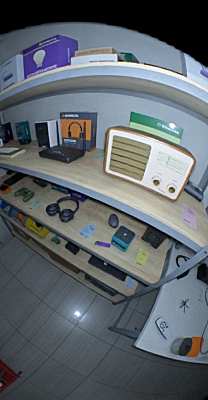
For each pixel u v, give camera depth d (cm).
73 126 50.1
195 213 32.0
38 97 49.5
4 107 63.9
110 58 9.7
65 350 94.6
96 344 97.8
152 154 28.3
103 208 83.9
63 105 52.9
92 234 71.9
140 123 34.0
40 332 106.0
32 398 50.3
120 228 64.3
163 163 28.5
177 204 34.3
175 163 26.1
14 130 86.5
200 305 45.5
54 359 88.0
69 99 48.1
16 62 14.5
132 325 106.5
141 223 76.0
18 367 77.6
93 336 103.3
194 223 29.4
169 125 27.3
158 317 47.9
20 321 111.9
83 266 98.5
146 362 76.1
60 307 122.9
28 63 15.8
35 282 139.3
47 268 149.6
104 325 109.7
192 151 34.7
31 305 123.5
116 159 36.4
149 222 34.2
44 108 59.1
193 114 19.9
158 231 56.2
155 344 39.4
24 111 66.5
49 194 94.0
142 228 73.6
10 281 139.0
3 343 93.7
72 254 104.8
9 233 172.7
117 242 62.6
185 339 31.7
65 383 69.1
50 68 17.6
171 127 27.3
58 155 48.0
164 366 65.8
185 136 32.3
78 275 132.1
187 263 32.4
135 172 36.0
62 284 138.1
